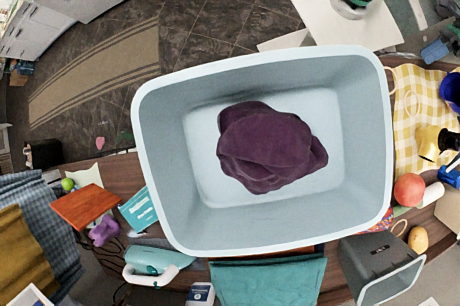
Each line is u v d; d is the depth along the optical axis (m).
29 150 0.943
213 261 0.297
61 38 1.259
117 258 0.530
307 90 0.329
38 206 0.343
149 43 1.269
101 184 0.476
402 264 0.214
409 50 0.921
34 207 0.321
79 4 0.871
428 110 0.321
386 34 0.468
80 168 0.475
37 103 1.395
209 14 1.227
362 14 0.425
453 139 0.212
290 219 0.292
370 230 0.295
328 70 0.261
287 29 1.228
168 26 1.248
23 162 1.586
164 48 1.278
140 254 0.448
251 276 0.276
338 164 0.347
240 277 0.277
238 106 0.319
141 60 1.292
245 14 1.220
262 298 0.287
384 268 0.228
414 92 0.315
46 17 0.775
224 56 1.277
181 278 0.520
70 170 0.480
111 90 1.337
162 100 0.259
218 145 0.317
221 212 0.349
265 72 0.240
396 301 0.309
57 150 1.380
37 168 1.065
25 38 0.752
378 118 0.222
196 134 0.349
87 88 1.342
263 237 0.261
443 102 0.314
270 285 0.279
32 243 0.227
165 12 1.228
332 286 0.406
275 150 0.271
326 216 0.276
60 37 1.257
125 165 0.461
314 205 0.315
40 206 0.353
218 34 1.252
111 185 0.475
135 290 0.514
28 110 1.426
